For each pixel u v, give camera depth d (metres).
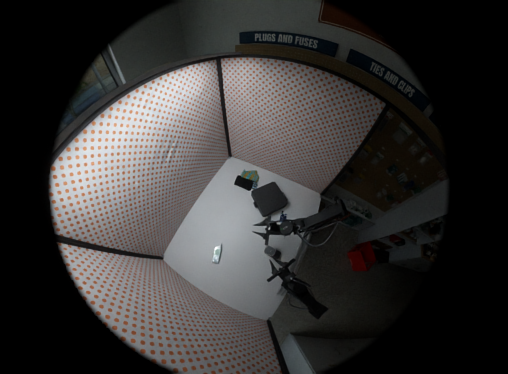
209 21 0.383
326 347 0.508
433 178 0.356
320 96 0.450
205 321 0.329
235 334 0.307
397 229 0.794
